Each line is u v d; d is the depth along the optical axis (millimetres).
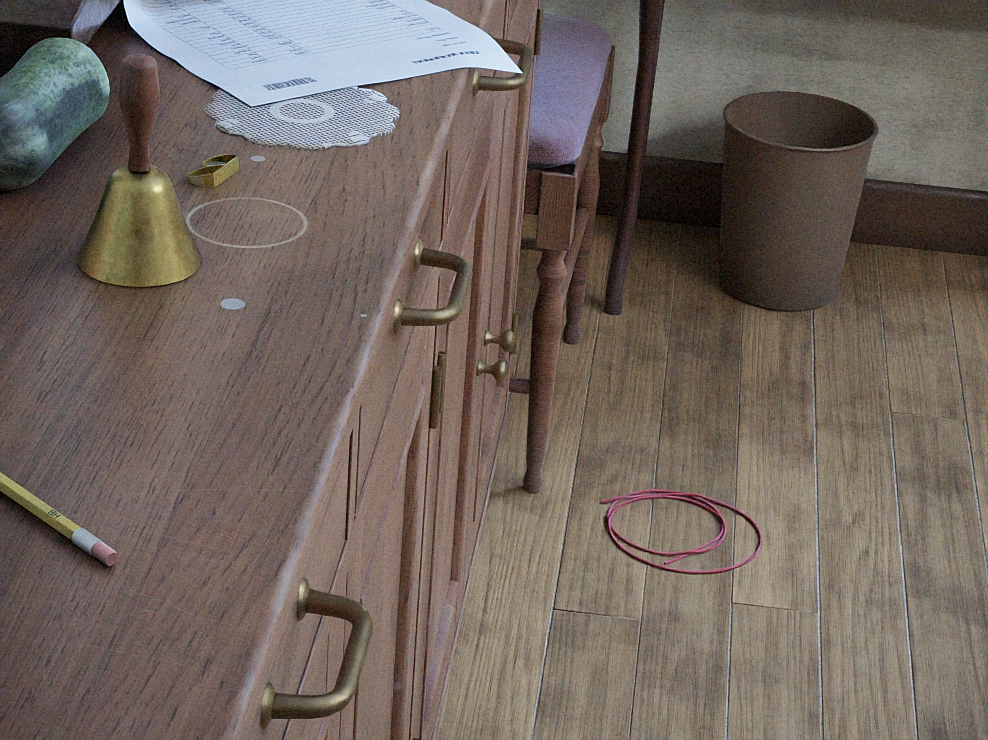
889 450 3016
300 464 1067
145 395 1114
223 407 1109
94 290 1209
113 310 1190
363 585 1432
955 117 3495
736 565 2740
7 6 1449
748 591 2698
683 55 3499
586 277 3179
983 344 3307
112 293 1207
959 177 3538
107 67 1489
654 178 3578
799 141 3432
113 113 1422
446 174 1652
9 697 897
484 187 1993
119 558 988
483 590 2663
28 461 1053
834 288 3382
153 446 1072
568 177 2653
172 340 1166
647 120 3189
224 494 1039
